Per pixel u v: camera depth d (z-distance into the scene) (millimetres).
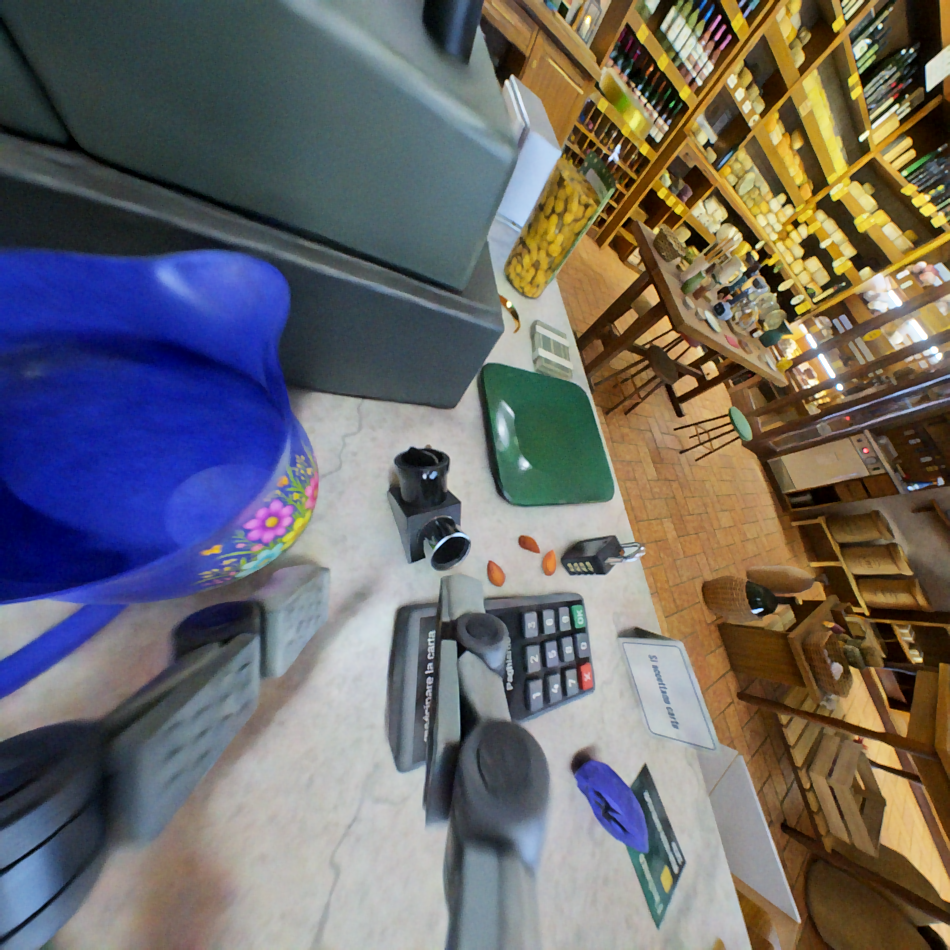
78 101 81
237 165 100
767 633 1657
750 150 2838
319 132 96
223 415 147
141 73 79
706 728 221
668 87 2344
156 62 77
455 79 100
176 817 120
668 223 3144
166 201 102
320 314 147
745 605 1689
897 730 2608
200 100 85
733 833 1202
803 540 3322
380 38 83
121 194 96
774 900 1087
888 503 2928
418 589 200
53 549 101
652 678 250
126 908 107
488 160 109
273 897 125
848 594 3168
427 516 184
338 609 173
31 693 112
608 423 2060
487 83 115
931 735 1216
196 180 102
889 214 2896
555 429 324
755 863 1137
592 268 2912
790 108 2567
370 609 182
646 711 253
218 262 89
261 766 137
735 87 2197
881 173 2837
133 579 76
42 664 93
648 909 203
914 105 2485
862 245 3062
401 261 141
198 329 96
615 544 246
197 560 85
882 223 2757
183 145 93
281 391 91
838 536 3004
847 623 1825
